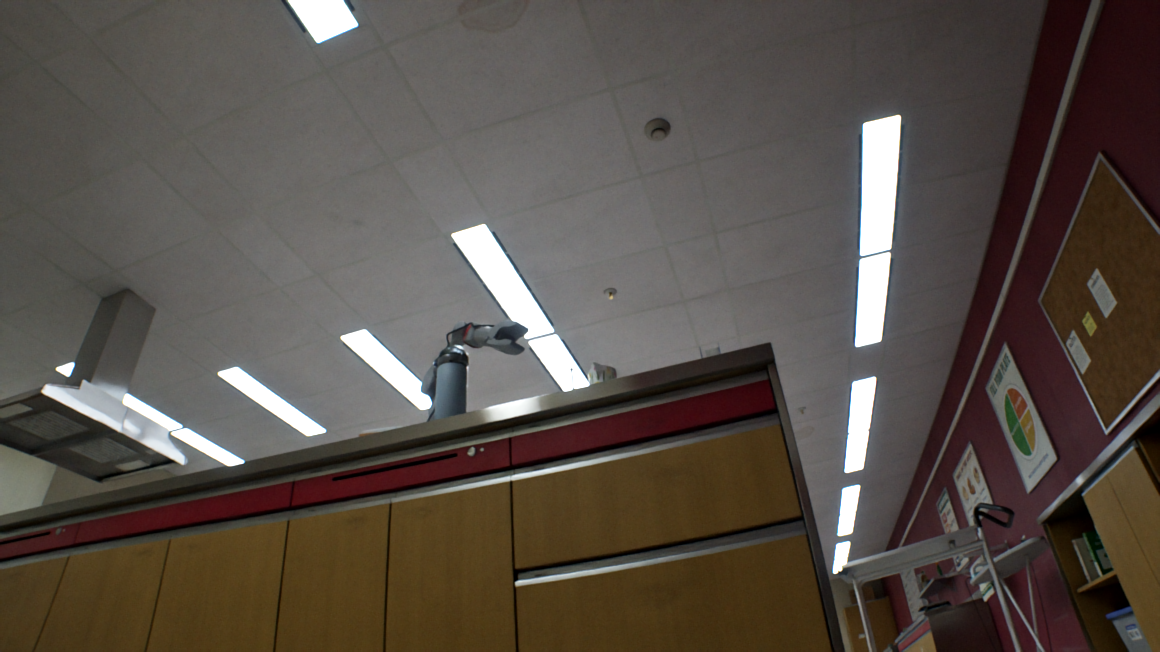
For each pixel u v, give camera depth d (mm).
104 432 3078
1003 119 3194
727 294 4278
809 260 4067
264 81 2606
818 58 2836
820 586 1100
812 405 5773
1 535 1777
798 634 1066
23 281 3376
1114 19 2222
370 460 1531
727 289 4231
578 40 2668
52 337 3836
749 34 2712
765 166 3378
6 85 2407
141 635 1417
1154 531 2103
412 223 3452
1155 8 2010
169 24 2310
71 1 2173
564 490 1338
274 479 1582
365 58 2601
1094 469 2446
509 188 3332
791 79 2927
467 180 3251
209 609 1406
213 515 1556
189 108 2645
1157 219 2286
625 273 3998
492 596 1254
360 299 3922
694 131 3146
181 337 4012
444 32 2557
